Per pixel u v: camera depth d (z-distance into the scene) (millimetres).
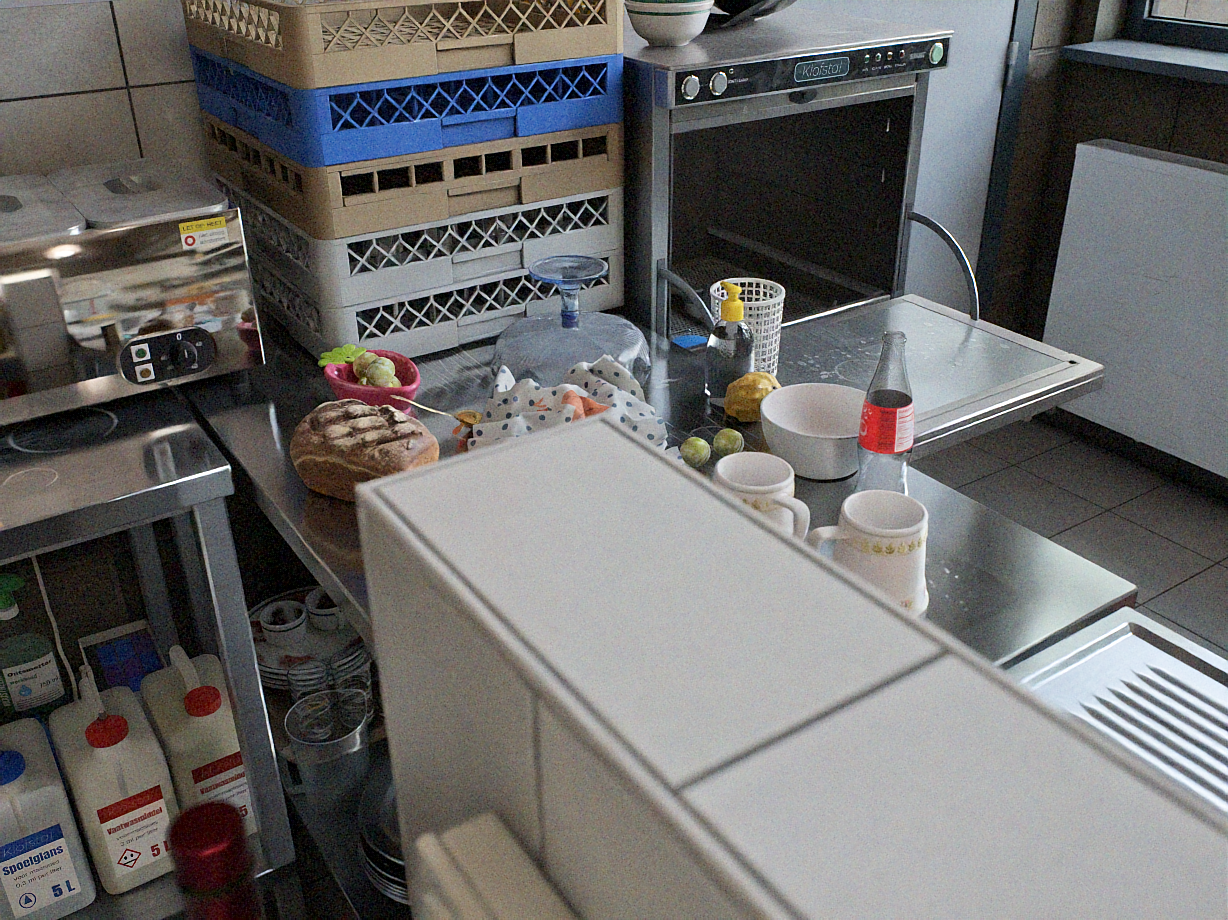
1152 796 369
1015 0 2840
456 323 1690
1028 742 391
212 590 1463
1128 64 2776
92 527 1327
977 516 1276
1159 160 2730
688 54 1709
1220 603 2612
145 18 1780
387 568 544
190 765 1637
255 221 1749
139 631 2139
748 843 353
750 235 2432
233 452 1426
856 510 1130
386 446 1245
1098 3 2939
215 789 1677
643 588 474
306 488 1343
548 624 453
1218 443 2793
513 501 538
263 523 2241
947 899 333
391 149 1526
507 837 488
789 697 413
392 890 1618
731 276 2414
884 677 424
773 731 398
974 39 2810
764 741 395
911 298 2108
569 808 434
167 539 2145
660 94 1653
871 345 1911
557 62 1612
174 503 1372
